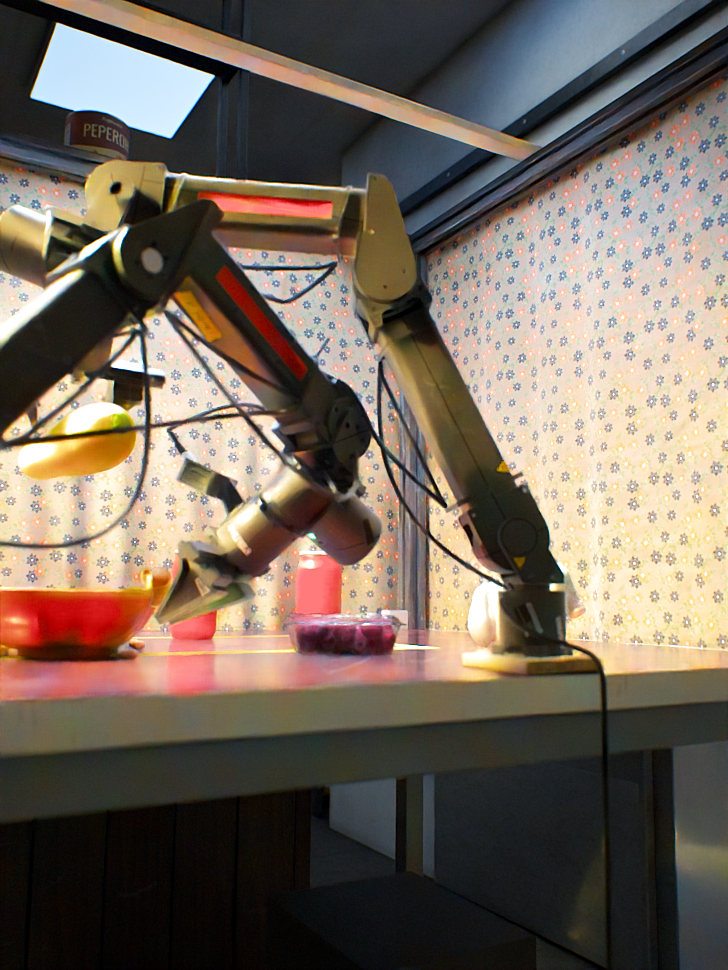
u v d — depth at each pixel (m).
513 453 1.508
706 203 1.178
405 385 0.782
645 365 1.262
